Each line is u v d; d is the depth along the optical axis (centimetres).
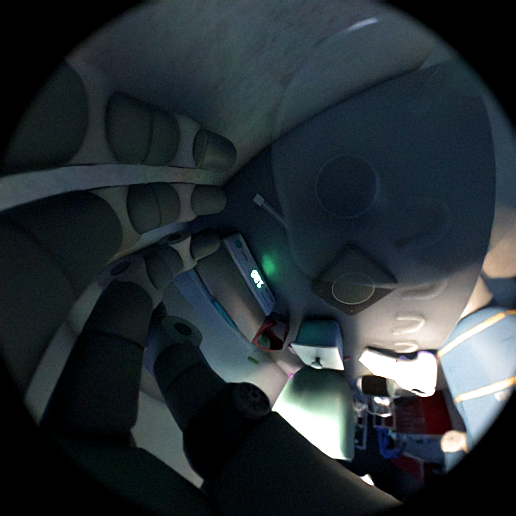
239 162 13.7
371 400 23.1
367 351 17.6
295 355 35.8
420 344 11.9
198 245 8.2
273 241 18.4
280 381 50.2
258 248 20.5
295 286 20.6
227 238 17.8
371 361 15.7
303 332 20.6
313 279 18.1
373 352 16.9
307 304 21.3
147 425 7.0
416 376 9.0
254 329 17.9
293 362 40.6
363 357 17.2
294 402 23.1
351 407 18.6
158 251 5.9
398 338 14.2
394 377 11.6
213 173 13.4
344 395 21.4
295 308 23.4
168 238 7.2
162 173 8.3
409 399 110.2
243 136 9.1
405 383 9.6
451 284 7.0
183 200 6.3
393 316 13.4
